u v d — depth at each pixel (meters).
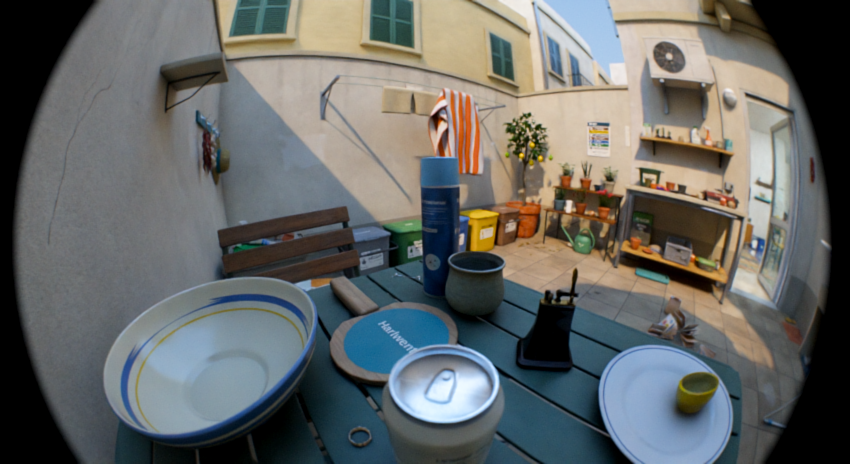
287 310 0.283
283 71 1.545
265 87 1.510
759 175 1.682
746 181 0.913
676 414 0.119
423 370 0.127
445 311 0.381
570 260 2.394
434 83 2.364
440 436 0.091
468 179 2.951
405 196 2.522
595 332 0.292
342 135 2.007
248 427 0.112
